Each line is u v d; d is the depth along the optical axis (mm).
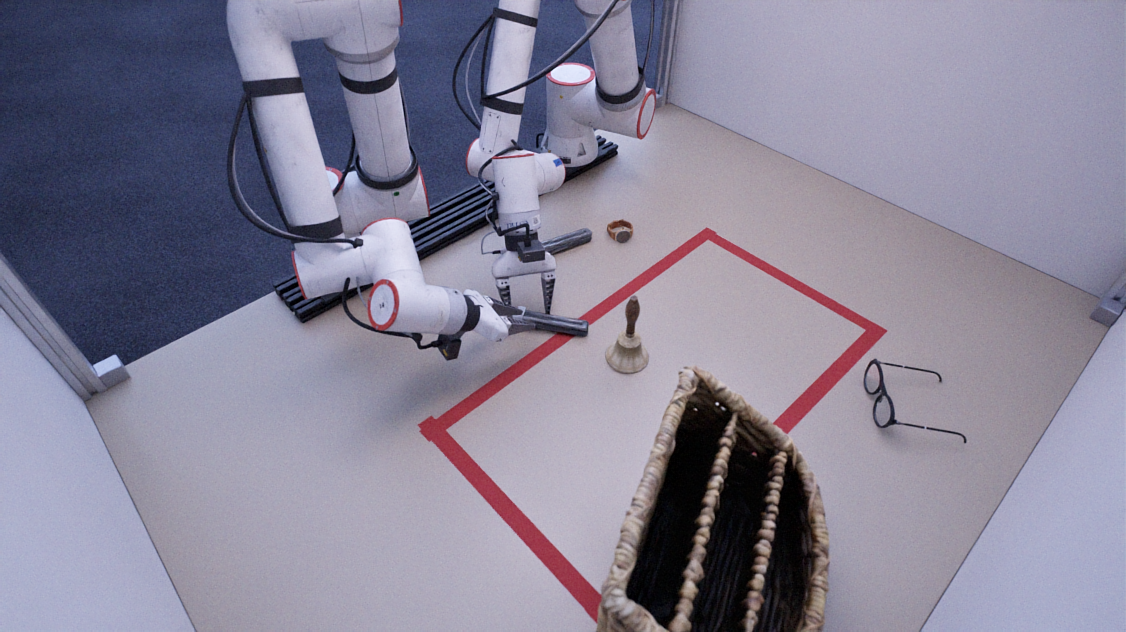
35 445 695
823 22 1467
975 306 1304
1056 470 773
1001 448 1066
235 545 952
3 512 503
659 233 1476
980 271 1379
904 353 1215
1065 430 911
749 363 1198
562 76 1504
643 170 1663
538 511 988
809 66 1543
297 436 1087
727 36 1670
